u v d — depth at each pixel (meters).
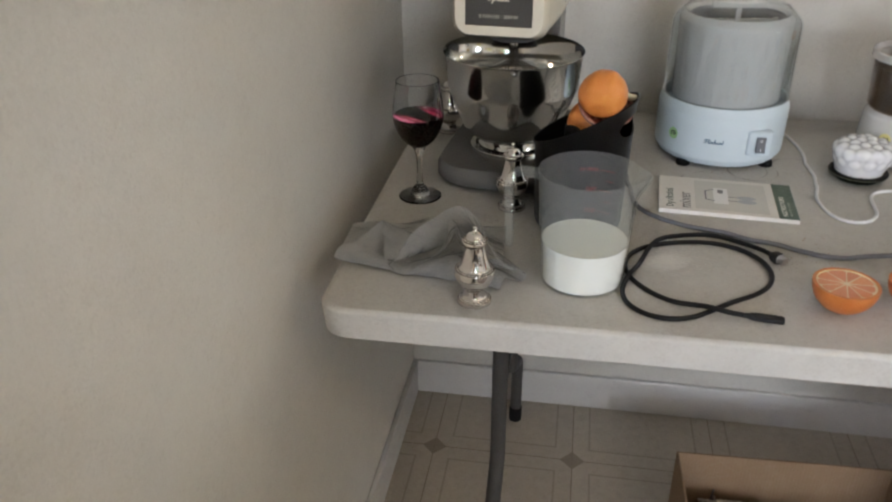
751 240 1.075
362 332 0.954
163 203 0.691
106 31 0.591
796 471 1.554
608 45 1.510
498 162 1.229
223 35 0.783
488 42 1.303
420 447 1.802
